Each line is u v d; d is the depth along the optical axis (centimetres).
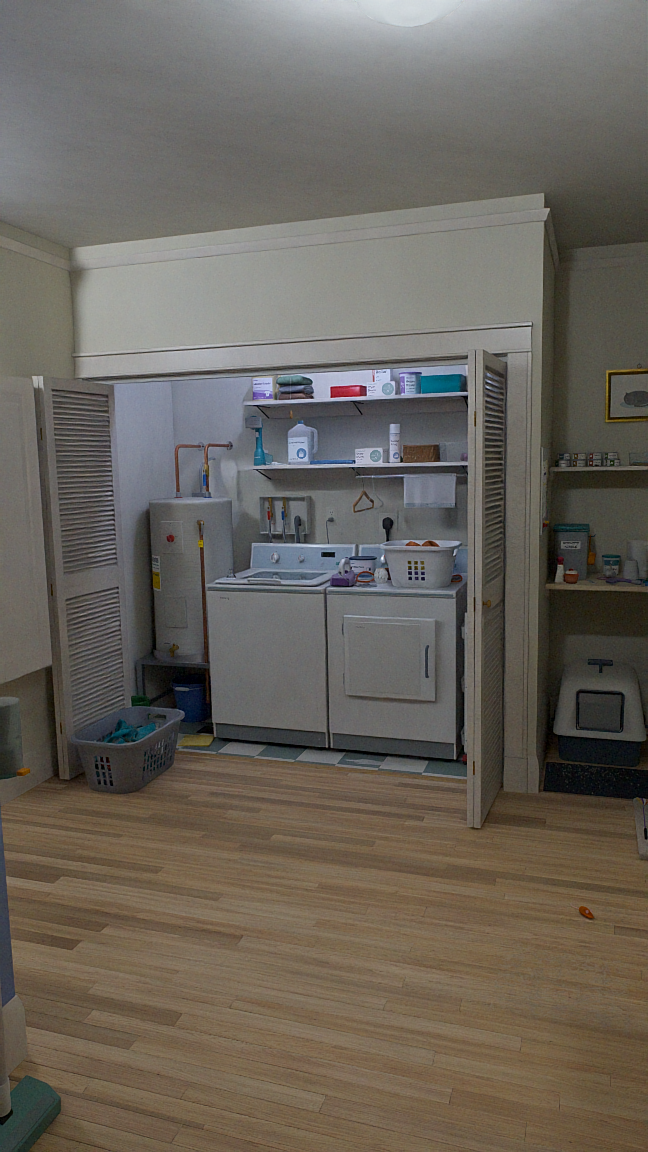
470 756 340.9
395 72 237.4
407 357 372.2
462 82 244.5
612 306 438.6
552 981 244.3
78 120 265.9
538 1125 191.6
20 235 385.3
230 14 205.1
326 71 236.0
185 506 467.5
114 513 433.4
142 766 393.7
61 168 308.2
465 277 362.0
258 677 445.5
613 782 391.6
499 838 337.2
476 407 321.1
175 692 497.2
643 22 212.7
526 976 246.9
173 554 472.2
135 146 288.4
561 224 394.6
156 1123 194.3
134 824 357.2
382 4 170.3
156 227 386.6
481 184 335.2
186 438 526.5
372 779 402.7
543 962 253.6
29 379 373.3
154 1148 187.2
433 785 393.8
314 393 496.2
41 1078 209.5
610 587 410.4
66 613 400.7
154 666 512.6
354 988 242.9
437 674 414.2
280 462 508.9
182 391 523.0
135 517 487.4
